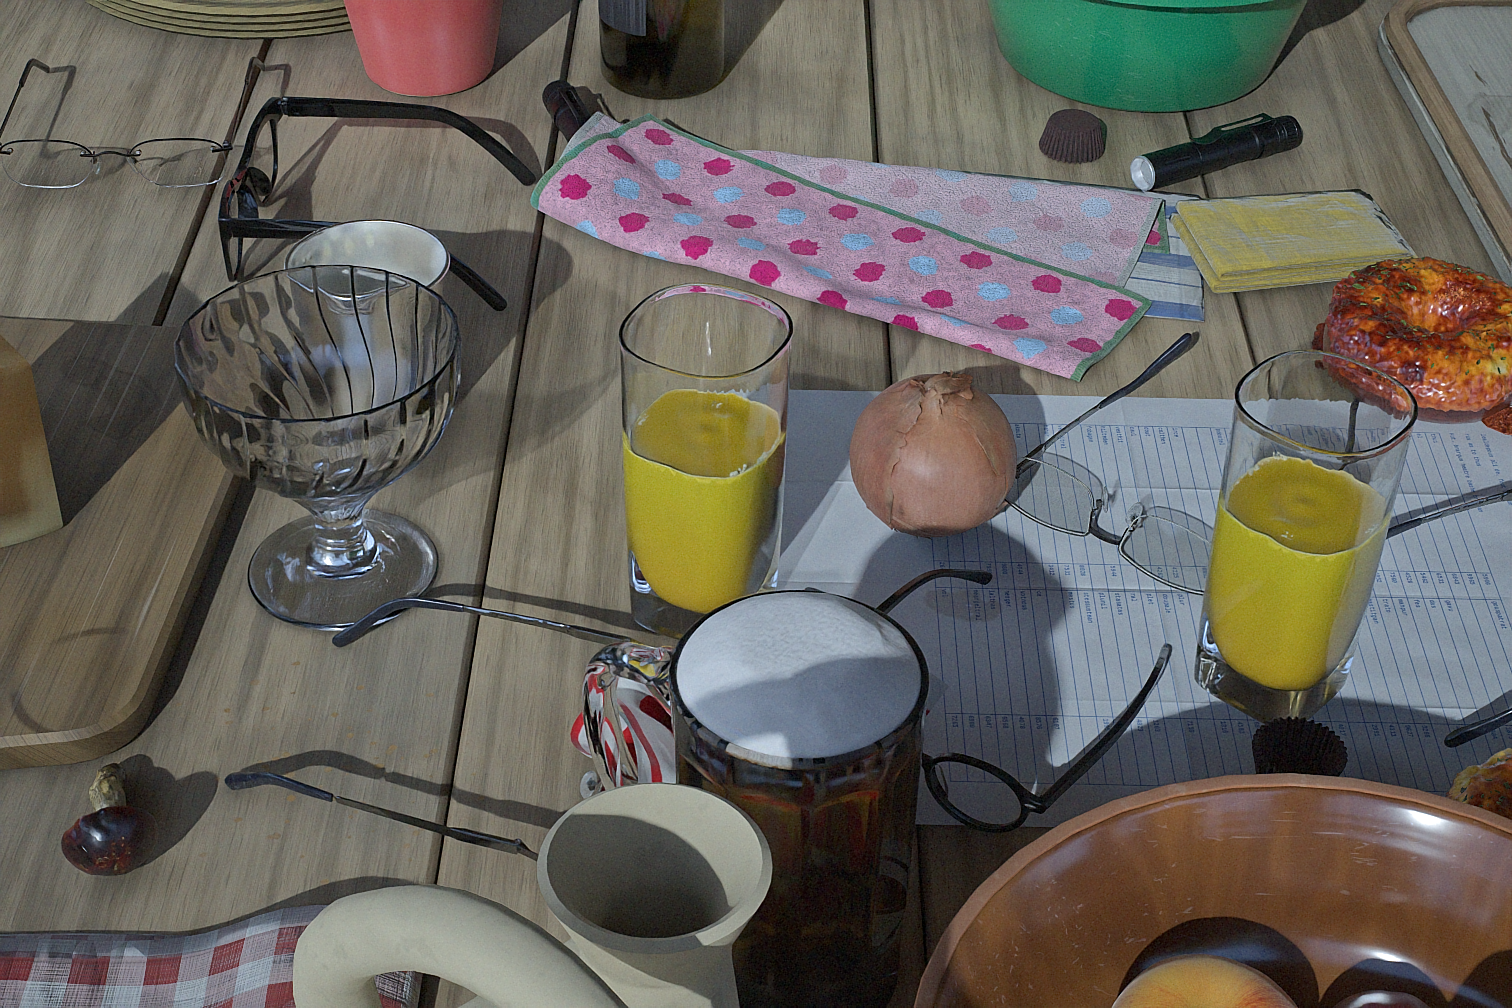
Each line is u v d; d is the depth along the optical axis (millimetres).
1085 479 1104
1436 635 1019
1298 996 827
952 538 1066
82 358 1137
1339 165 1348
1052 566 1052
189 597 1009
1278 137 1343
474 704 974
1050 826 923
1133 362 1184
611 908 558
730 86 1410
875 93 1413
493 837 877
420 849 908
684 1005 544
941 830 921
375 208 1289
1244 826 820
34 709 940
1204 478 1106
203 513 1043
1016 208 1286
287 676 985
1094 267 1245
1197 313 1217
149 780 935
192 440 1086
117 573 1008
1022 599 1033
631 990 539
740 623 773
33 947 858
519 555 1052
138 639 975
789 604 781
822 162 1315
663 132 1332
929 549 1060
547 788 935
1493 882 807
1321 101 1410
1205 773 948
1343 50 1464
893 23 1482
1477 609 1033
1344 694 987
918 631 1014
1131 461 1116
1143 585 1042
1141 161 1316
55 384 1119
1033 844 791
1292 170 1342
